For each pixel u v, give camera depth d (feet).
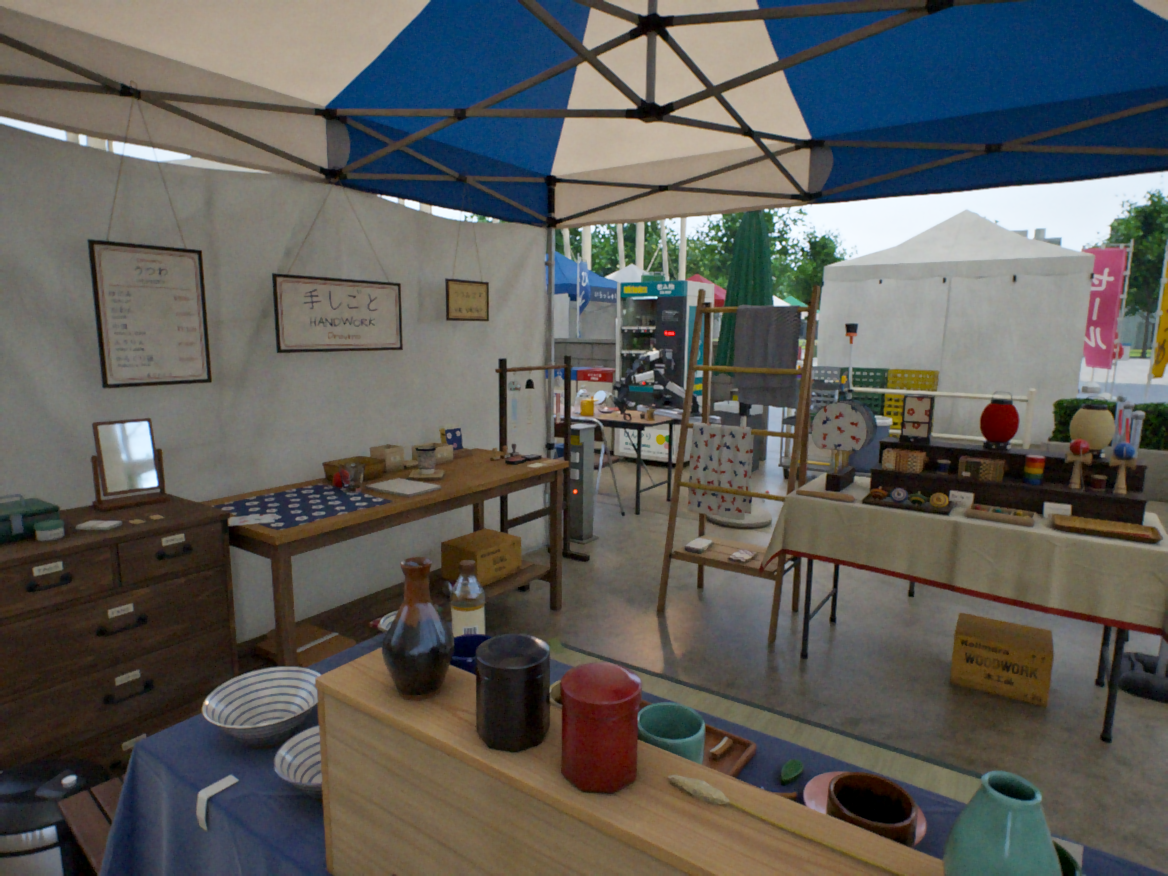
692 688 8.616
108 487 6.884
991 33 7.897
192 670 6.707
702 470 10.904
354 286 9.627
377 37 8.192
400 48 8.497
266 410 8.995
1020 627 8.895
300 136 8.954
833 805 1.985
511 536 10.849
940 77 8.674
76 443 7.354
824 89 9.352
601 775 1.965
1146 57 7.807
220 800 3.160
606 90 10.427
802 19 8.315
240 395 8.890
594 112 6.823
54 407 7.142
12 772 5.008
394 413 10.742
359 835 2.589
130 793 3.594
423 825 2.355
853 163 10.176
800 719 7.942
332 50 8.162
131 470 7.041
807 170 10.548
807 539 8.996
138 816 3.605
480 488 9.073
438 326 11.352
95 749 6.065
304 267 9.166
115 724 6.180
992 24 7.788
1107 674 7.976
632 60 9.662
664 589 10.931
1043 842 1.397
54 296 7.012
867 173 10.082
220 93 8.079
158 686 6.456
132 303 7.343
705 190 11.386
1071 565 7.418
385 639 2.457
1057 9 7.476
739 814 1.902
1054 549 7.461
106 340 7.177
